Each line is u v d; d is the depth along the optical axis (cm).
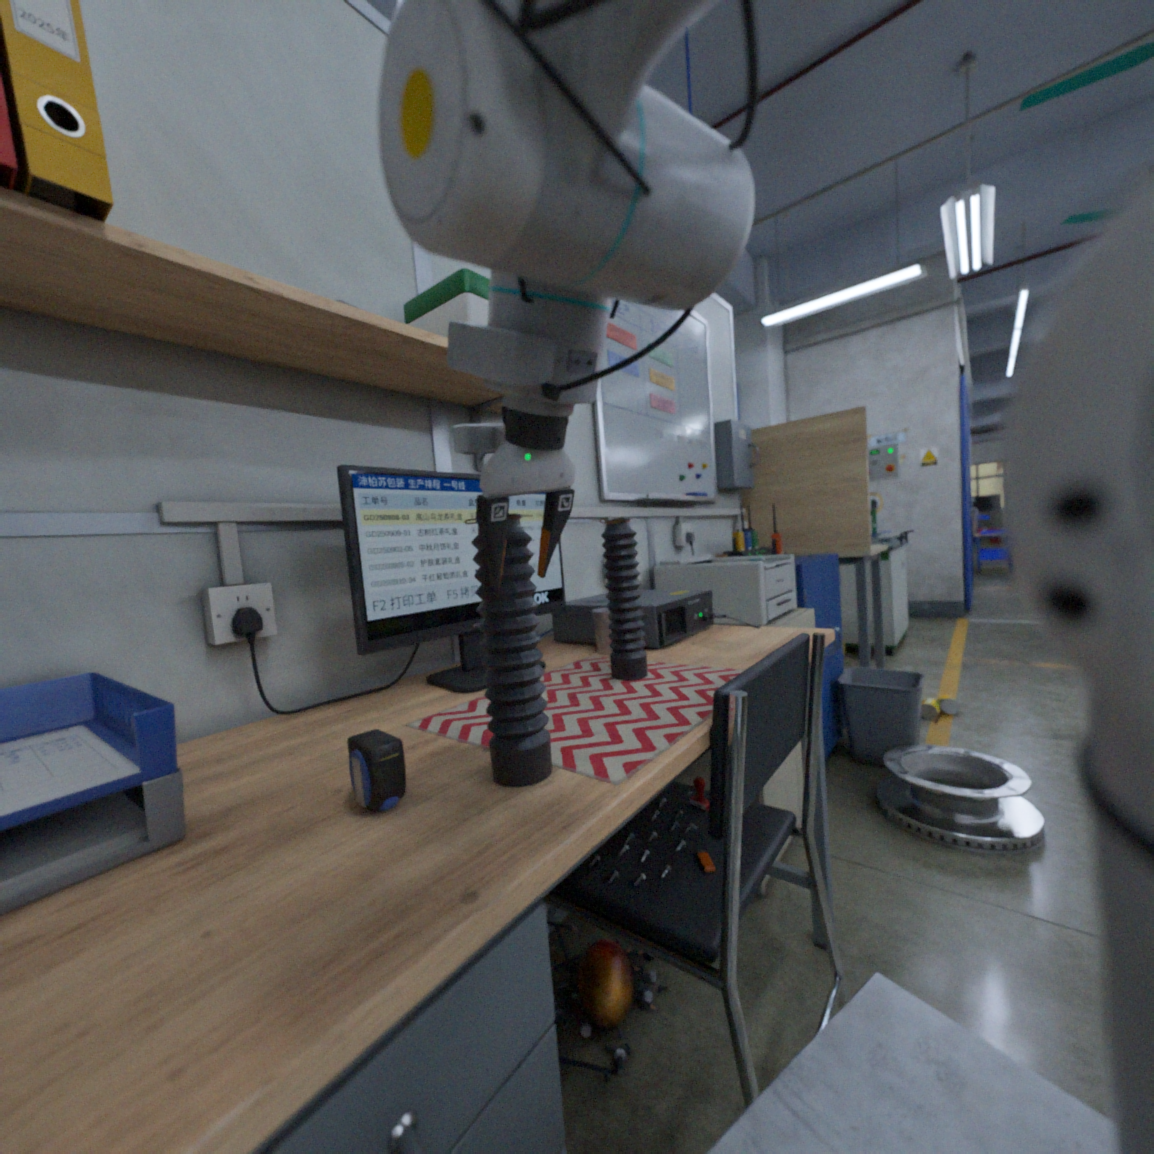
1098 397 7.4
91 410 71.4
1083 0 294.0
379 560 84.3
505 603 52.1
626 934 75.6
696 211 29.3
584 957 112.0
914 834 163.4
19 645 65.8
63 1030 29.4
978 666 334.6
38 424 67.5
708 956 68.0
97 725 65.6
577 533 154.9
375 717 80.7
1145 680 7.4
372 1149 32.7
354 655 99.4
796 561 198.8
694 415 216.8
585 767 56.2
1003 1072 34.1
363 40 104.5
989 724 242.9
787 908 135.8
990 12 294.1
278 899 38.6
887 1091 33.3
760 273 520.3
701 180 28.8
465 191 21.9
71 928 37.8
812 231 485.1
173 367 78.5
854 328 518.9
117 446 73.3
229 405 84.1
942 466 490.0
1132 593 7.3
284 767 63.7
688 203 28.7
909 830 164.5
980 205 326.8
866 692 207.0
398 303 108.8
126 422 74.2
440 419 115.9
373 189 105.1
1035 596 8.6
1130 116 374.6
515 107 20.6
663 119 26.4
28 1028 29.8
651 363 189.1
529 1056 43.6
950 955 118.5
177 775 47.9
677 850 88.4
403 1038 34.4
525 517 109.7
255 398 87.0
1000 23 301.2
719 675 88.1
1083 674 8.3
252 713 85.6
